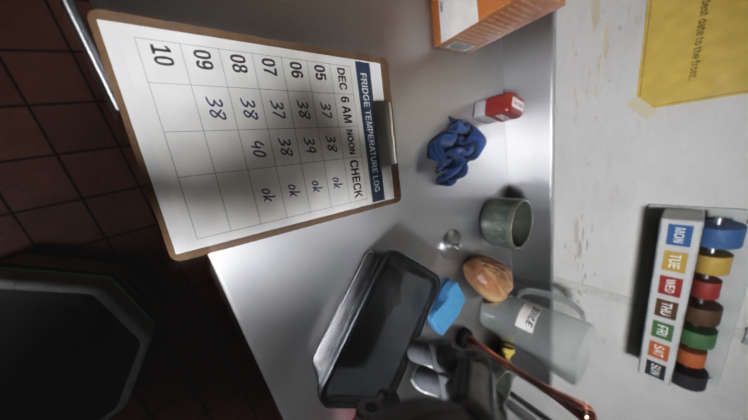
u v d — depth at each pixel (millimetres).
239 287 275
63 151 745
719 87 353
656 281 436
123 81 200
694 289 409
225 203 252
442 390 145
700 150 386
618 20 409
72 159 758
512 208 500
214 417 1088
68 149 751
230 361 1101
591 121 479
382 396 152
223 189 250
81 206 780
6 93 674
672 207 428
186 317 982
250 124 258
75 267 706
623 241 500
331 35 305
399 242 419
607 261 534
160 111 215
